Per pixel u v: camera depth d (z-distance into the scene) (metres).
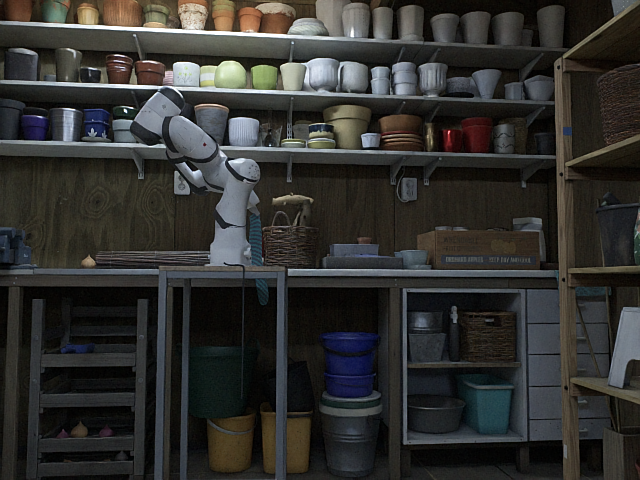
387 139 3.025
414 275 2.660
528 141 3.396
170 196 3.161
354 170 3.277
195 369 2.694
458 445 2.738
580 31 3.064
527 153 3.391
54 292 3.066
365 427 2.689
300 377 2.781
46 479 2.652
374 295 3.243
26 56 2.868
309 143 2.982
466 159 3.116
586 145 2.996
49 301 3.060
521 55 3.193
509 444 2.765
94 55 3.166
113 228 3.118
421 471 2.789
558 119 2.154
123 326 2.943
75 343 3.060
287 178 3.217
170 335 2.554
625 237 1.877
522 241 2.829
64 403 2.511
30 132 2.809
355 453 2.686
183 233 3.155
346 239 3.247
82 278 2.530
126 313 2.949
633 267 1.723
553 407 2.719
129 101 3.088
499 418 2.747
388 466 2.861
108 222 3.117
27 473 2.475
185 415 2.263
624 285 2.088
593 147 2.933
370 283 2.662
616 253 1.908
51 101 3.094
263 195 3.214
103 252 2.889
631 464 2.139
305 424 2.757
